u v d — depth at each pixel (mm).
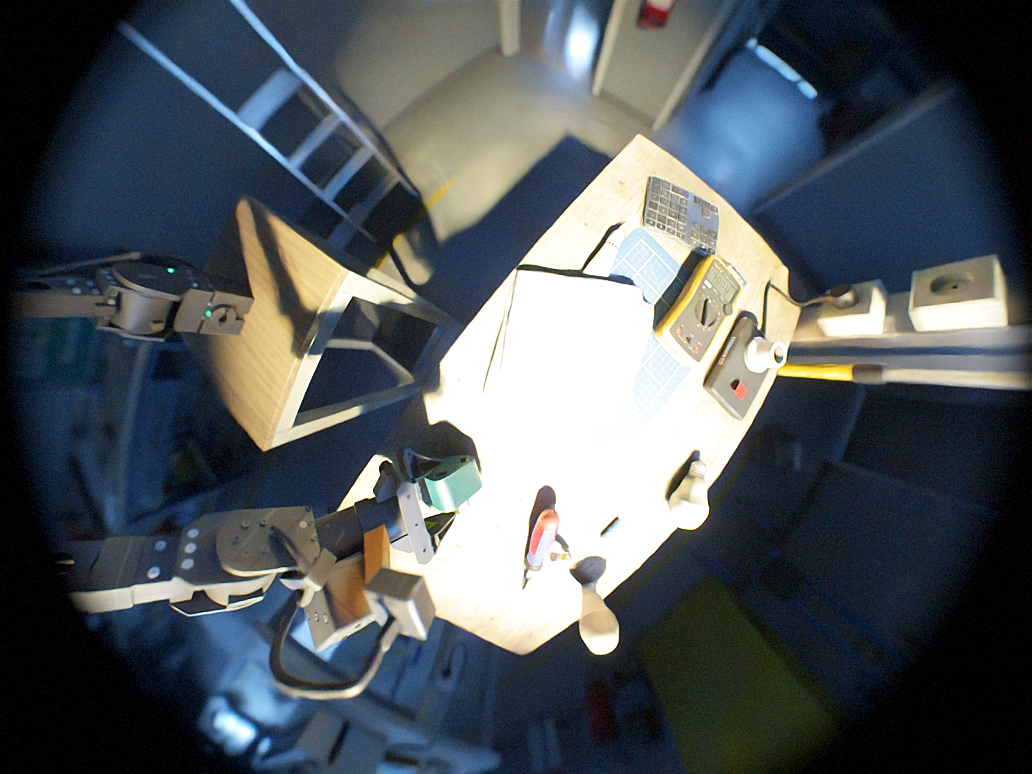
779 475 1153
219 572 67
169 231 548
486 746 294
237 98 488
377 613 98
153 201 435
